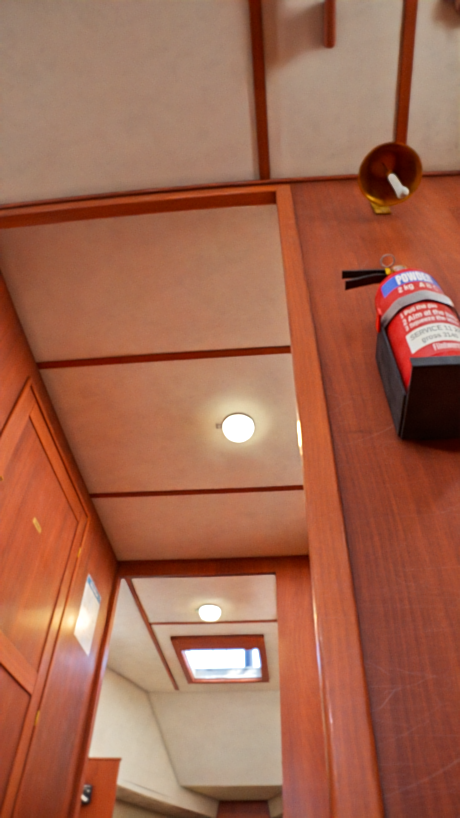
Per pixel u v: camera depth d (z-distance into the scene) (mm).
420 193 1413
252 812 4404
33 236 1655
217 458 2324
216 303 1822
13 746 1614
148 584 3014
